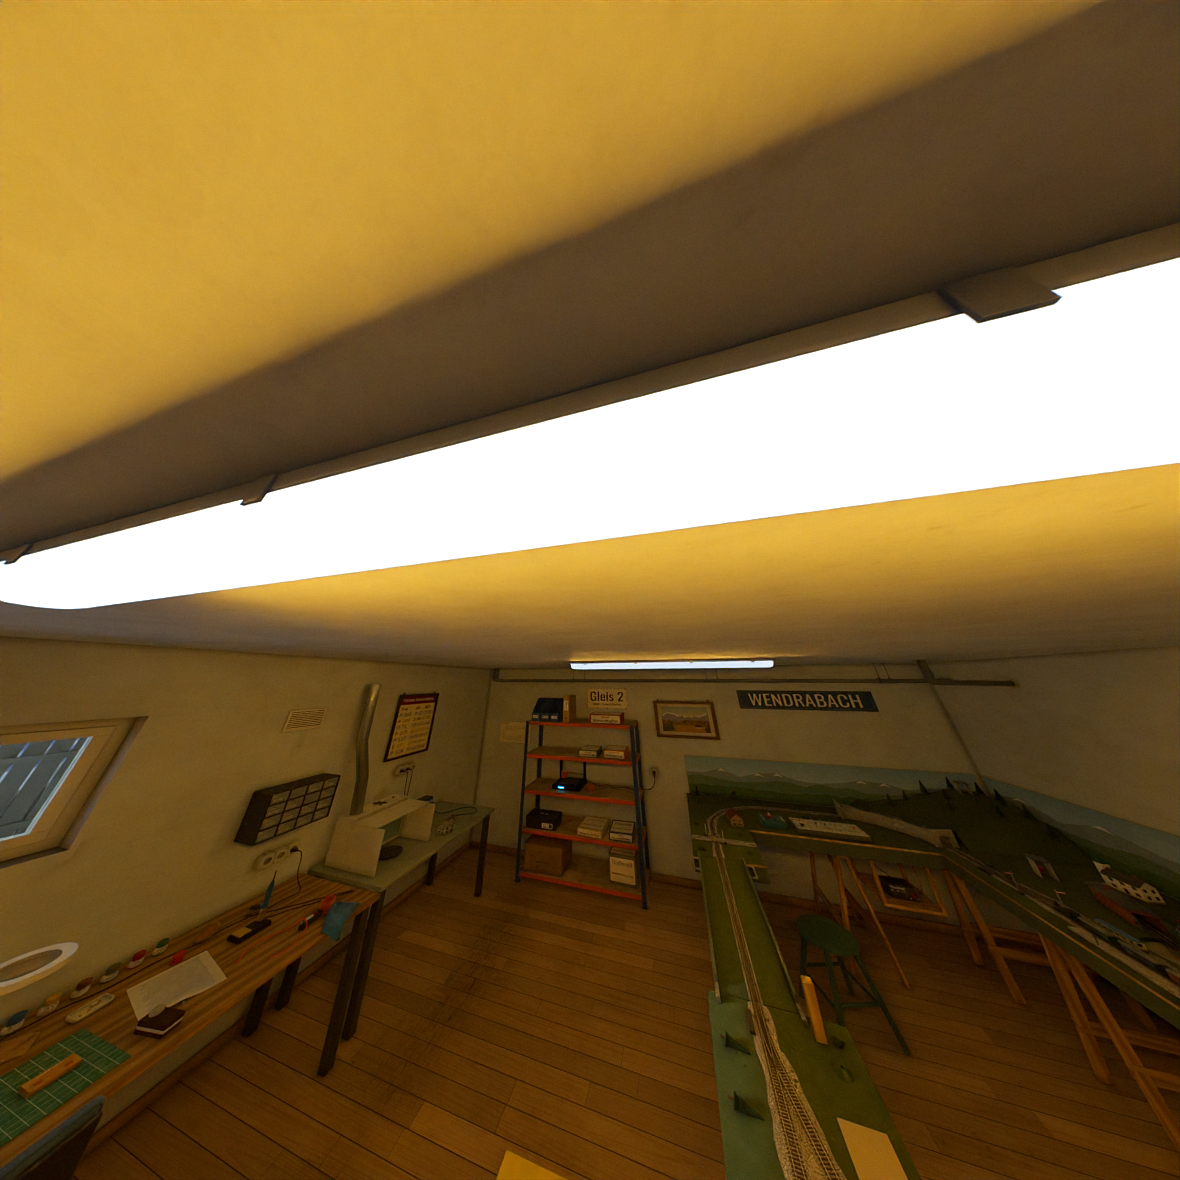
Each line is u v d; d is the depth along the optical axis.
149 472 0.246
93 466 0.239
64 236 0.115
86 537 0.314
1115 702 1.668
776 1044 0.925
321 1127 1.248
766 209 0.108
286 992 1.726
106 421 0.197
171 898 1.451
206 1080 1.394
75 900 1.230
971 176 0.101
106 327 0.145
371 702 2.424
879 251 0.119
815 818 2.447
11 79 0.085
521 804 3.037
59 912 1.196
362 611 0.741
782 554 0.404
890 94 0.087
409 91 0.087
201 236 0.115
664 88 0.086
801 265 0.123
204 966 1.293
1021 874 1.741
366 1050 1.508
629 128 0.092
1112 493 0.272
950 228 0.113
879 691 2.938
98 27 0.078
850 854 2.064
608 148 0.096
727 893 1.577
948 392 0.118
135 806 1.392
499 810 3.442
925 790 2.485
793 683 3.168
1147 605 0.674
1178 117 0.091
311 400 0.182
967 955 2.034
